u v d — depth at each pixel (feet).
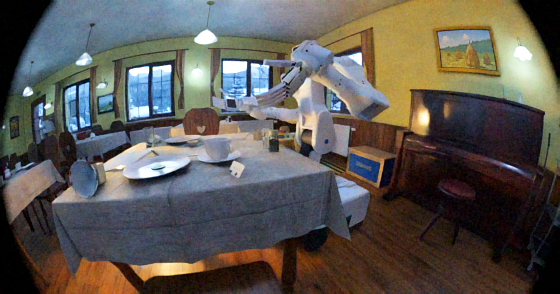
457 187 2.434
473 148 2.669
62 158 2.936
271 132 1.883
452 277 1.659
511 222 1.340
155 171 1.214
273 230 1.318
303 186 1.342
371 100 1.697
